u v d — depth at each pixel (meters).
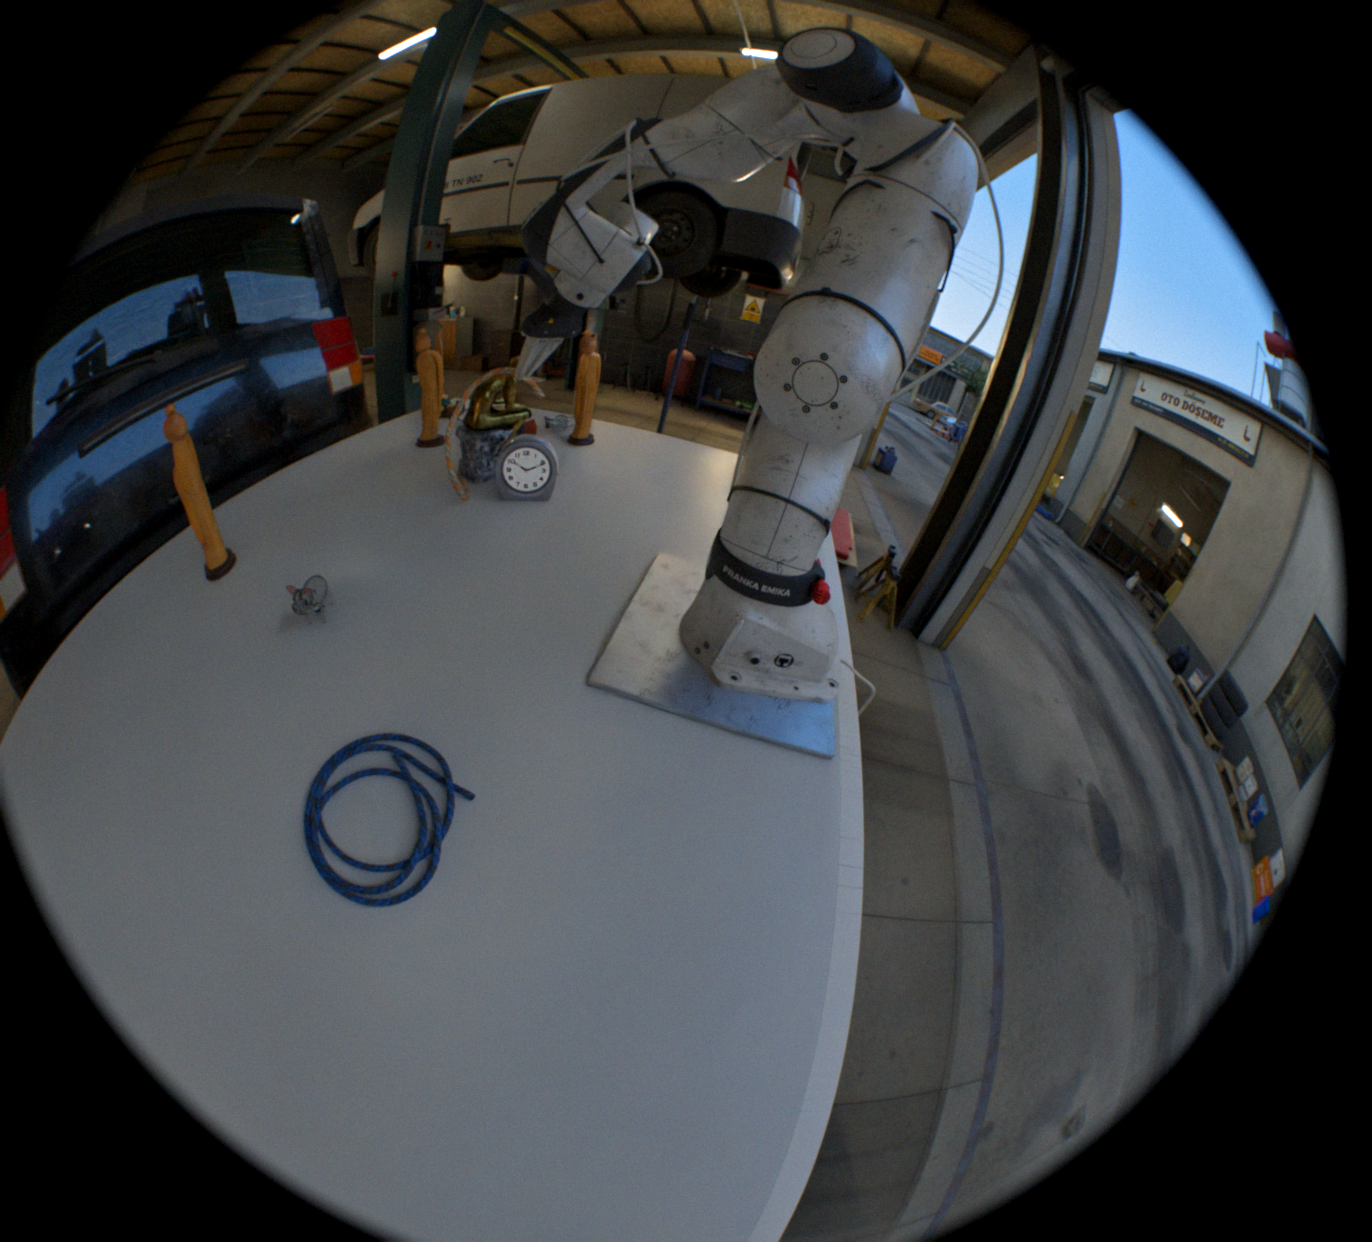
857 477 4.261
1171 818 1.059
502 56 1.261
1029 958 0.706
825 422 0.252
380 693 0.382
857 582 2.360
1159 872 0.791
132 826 0.141
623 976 0.234
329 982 0.162
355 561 0.534
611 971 0.236
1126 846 0.991
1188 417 2.486
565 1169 0.092
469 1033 0.173
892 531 3.186
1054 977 0.608
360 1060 0.120
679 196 1.797
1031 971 0.662
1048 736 1.578
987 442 1.598
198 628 0.356
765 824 0.356
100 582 0.351
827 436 0.264
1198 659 2.505
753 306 4.565
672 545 0.713
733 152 0.252
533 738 0.387
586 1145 0.114
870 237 0.205
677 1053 0.188
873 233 0.202
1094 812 1.183
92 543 0.308
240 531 0.533
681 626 0.530
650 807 0.354
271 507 0.608
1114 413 4.751
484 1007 0.193
